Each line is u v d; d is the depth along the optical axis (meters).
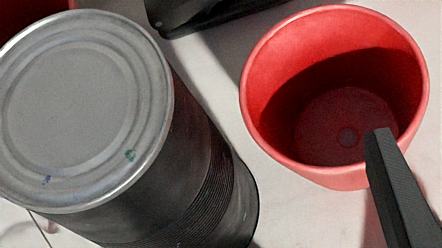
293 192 0.519
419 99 0.425
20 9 0.567
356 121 0.518
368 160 0.149
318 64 0.503
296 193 0.518
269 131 0.471
